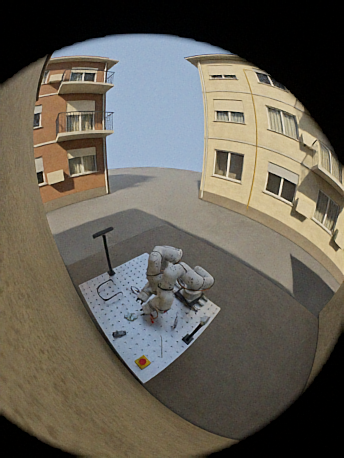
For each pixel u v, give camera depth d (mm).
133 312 900
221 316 1500
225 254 2606
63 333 188
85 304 1725
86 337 385
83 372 136
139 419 103
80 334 326
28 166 478
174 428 126
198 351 1165
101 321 832
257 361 815
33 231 341
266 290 1698
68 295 605
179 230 3455
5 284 82
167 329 786
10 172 159
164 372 1006
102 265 2401
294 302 1278
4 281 82
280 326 1065
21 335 67
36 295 163
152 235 3245
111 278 1168
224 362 974
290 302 1319
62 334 180
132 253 2683
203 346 1206
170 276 641
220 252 2668
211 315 836
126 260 2513
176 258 790
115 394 160
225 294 1791
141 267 1282
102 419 52
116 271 1240
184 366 1039
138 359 586
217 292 1841
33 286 168
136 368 575
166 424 141
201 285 631
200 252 2681
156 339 731
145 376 531
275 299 1493
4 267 92
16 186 210
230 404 472
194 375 929
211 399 623
